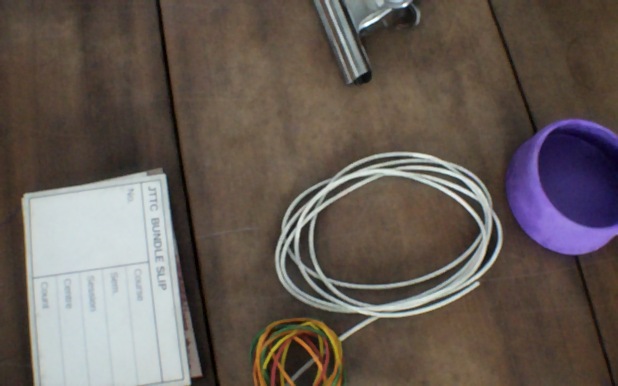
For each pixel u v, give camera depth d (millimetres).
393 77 383
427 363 332
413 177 361
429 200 360
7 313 322
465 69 389
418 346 334
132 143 357
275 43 384
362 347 332
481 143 374
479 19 402
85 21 379
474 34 398
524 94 388
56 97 362
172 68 374
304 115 371
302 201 354
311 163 362
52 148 352
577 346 341
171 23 383
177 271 326
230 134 363
